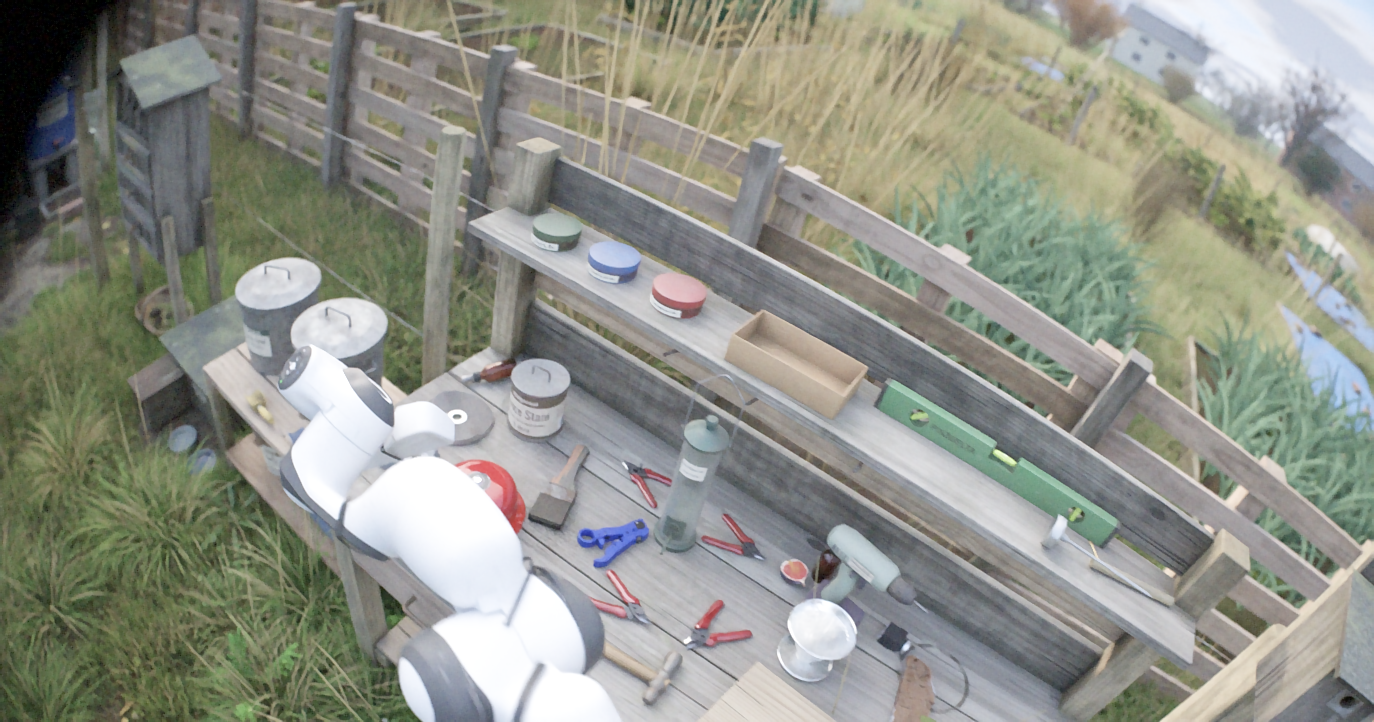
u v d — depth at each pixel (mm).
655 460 1513
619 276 1247
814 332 1254
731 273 1267
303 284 1700
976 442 1170
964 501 1130
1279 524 3013
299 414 1738
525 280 1465
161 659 1526
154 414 1959
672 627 1256
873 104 3939
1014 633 1384
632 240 1324
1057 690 1408
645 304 1236
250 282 1638
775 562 1424
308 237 2929
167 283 2419
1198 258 7783
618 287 1250
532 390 1368
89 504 1715
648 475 1465
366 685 1688
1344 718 845
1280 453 3667
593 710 622
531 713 607
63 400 1837
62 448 1754
